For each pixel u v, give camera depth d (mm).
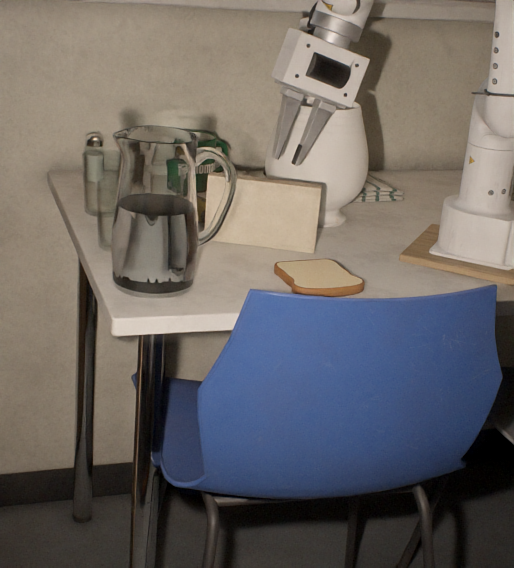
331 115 1614
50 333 2006
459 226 1546
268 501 1458
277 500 1461
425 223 1762
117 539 2041
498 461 2461
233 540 2071
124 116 1889
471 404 1361
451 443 1387
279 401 1265
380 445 1333
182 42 1871
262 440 1292
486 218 1521
